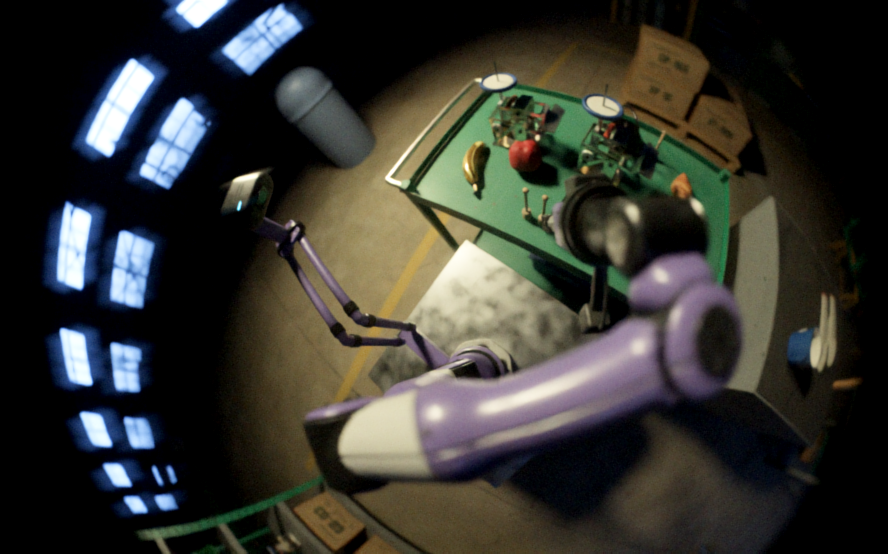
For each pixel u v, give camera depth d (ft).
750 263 1.026
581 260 0.569
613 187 0.469
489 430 0.271
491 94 2.127
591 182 0.507
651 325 0.225
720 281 1.104
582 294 3.351
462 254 2.034
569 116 1.809
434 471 0.263
